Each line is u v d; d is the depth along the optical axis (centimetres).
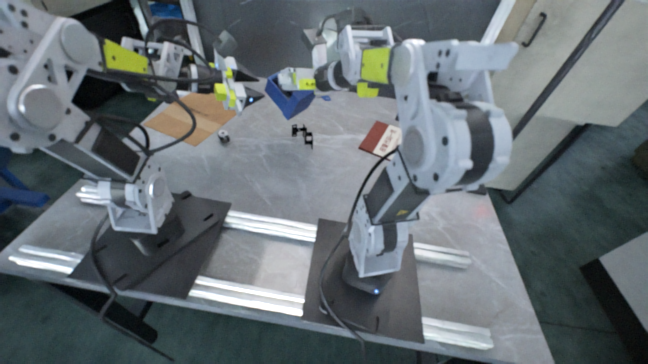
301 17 96.3
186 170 74.3
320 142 88.7
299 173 77.8
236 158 79.6
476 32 92.0
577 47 51.1
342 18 48.4
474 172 23.6
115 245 52.8
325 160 82.8
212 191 70.2
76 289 66.5
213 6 97.7
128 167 39.4
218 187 71.3
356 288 51.6
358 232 43.8
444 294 57.2
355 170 81.0
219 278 54.8
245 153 81.4
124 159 38.4
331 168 80.6
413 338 47.4
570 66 53.0
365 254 44.3
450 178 23.5
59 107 27.5
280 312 51.5
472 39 93.7
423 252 60.3
